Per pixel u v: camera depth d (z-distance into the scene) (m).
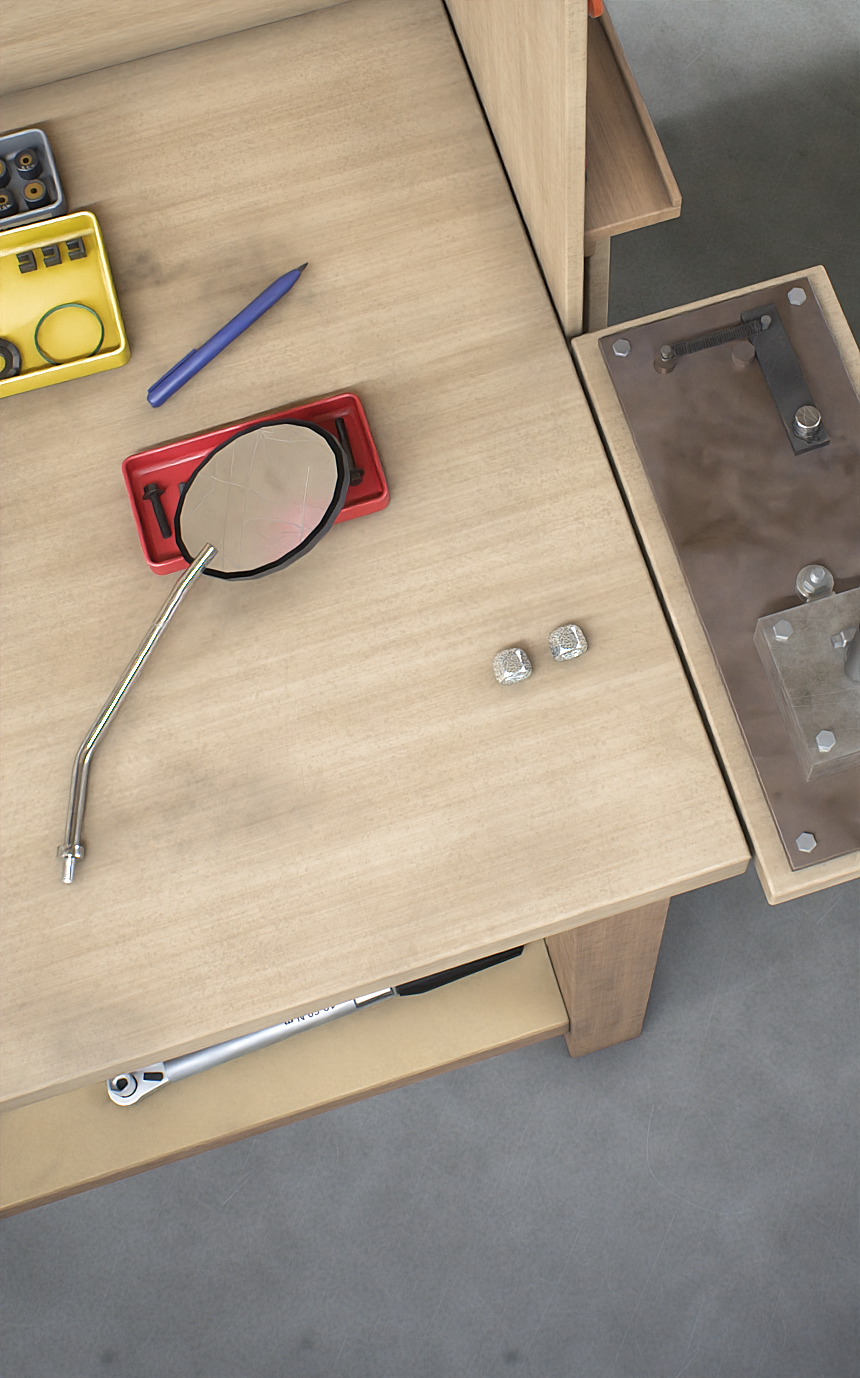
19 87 1.432
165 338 1.364
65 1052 1.191
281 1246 1.996
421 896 1.223
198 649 1.282
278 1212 2.007
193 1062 1.827
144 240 1.392
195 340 1.363
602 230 1.279
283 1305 1.976
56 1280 1.986
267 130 1.423
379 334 1.363
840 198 2.425
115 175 1.411
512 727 1.261
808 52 2.502
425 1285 1.981
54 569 1.303
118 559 1.305
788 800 1.234
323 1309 1.974
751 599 1.282
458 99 1.431
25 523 1.315
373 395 1.346
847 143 2.453
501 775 1.250
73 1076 1.187
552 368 1.352
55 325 1.366
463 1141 2.030
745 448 1.320
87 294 1.374
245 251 1.388
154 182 1.409
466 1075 2.054
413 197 1.402
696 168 2.443
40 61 1.414
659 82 2.488
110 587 1.298
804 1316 1.966
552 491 1.319
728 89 2.484
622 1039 2.042
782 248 2.401
